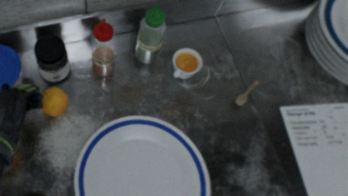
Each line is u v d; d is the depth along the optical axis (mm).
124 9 860
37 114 845
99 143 793
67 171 779
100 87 872
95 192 748
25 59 918
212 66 886
